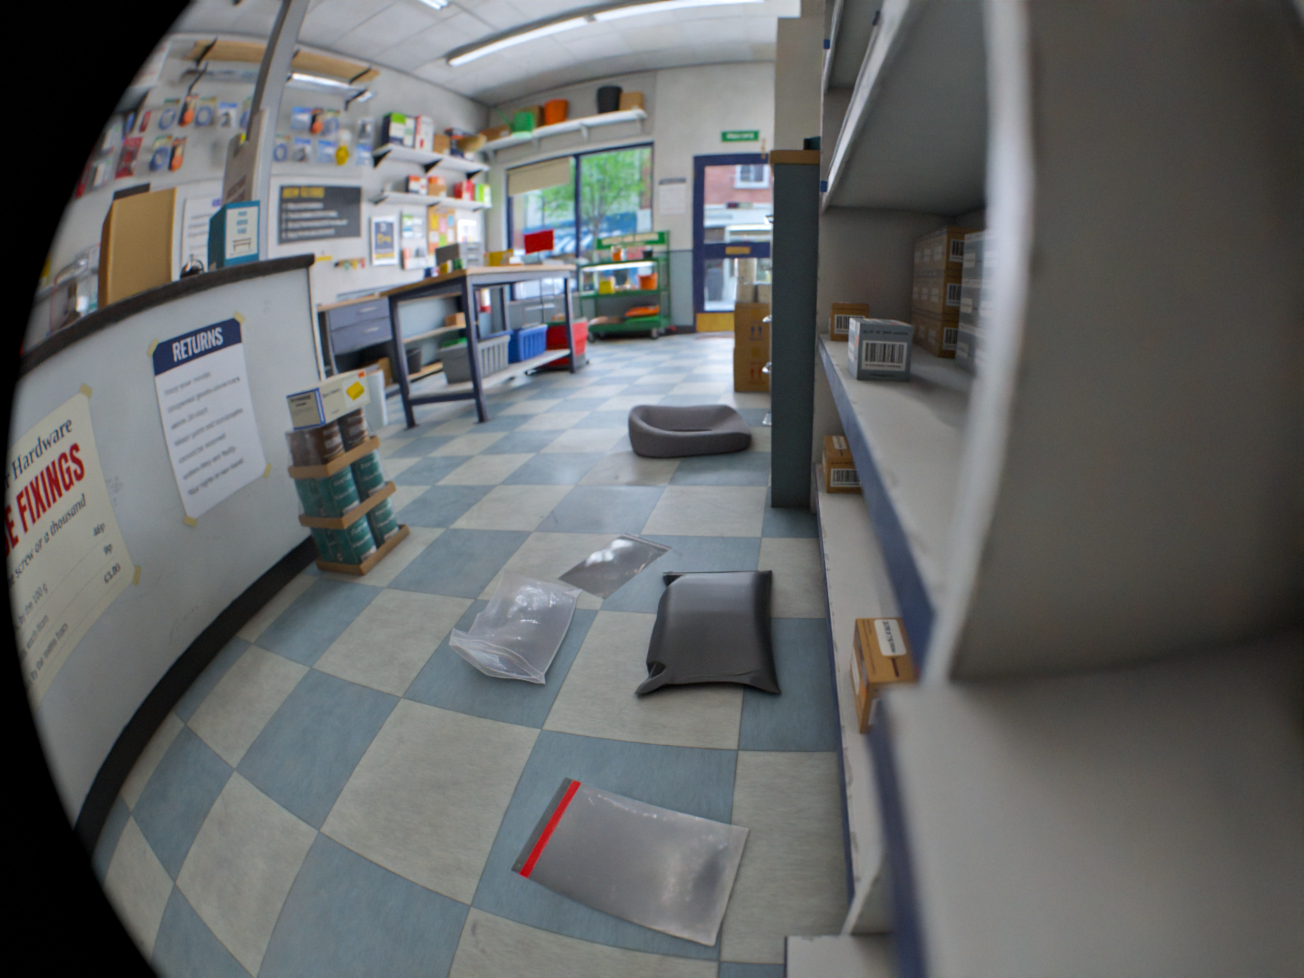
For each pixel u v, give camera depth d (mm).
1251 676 132
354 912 269
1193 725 119
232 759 351
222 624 563
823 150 878
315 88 1277
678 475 1491
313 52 1047
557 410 2248
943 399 509
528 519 1206
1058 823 98
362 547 910
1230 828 81
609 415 2132
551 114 3722
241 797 306
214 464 547
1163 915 66
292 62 893
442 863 386
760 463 1592
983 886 86
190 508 472
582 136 4096
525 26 2279
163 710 304
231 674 504
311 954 178
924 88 289
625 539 1130
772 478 1264
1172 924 63
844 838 404
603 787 544
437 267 2042
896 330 555
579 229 4736
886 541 282
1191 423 109
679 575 946
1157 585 135
